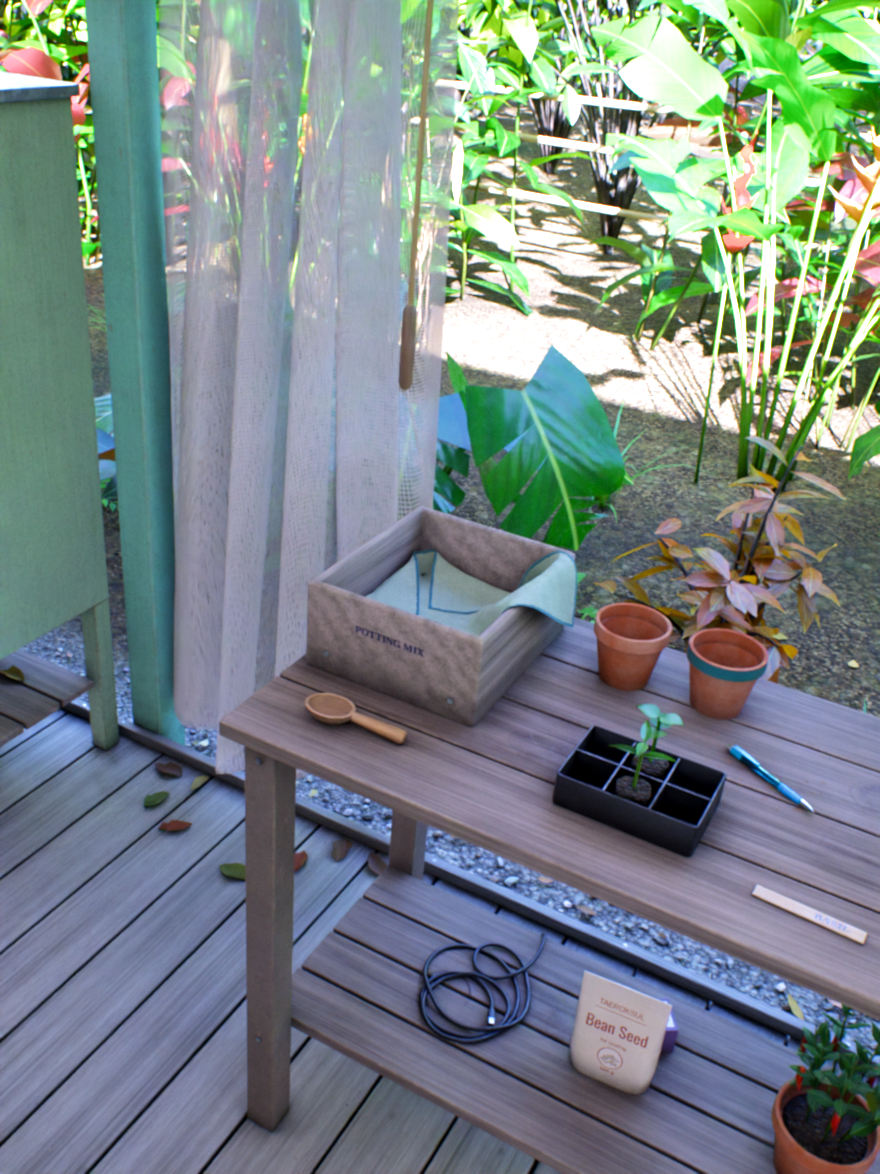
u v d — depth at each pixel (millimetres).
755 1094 1680
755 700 1555
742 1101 1668
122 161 2024
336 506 2103
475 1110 1621
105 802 2459
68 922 2156
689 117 4015
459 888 2313
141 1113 1828
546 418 3126
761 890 1225
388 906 1956
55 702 2428
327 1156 1779
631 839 1286
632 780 1310
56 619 2328
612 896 1220
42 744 2616
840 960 1150
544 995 1812
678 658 1636
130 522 2394
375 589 1635
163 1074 1884
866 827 1336
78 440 2230
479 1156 1798
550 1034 1747
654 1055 1624
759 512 3275
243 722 1423
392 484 2169
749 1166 1577
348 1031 1723
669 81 3898
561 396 3135
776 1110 1532
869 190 4198
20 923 2144
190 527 2277
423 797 1323
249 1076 1769
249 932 1615
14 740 2621
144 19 1947
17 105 1872
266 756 1444
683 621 3377
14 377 2039
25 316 2019
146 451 2292
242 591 2207
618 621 1584
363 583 1603
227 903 2228
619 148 4894
